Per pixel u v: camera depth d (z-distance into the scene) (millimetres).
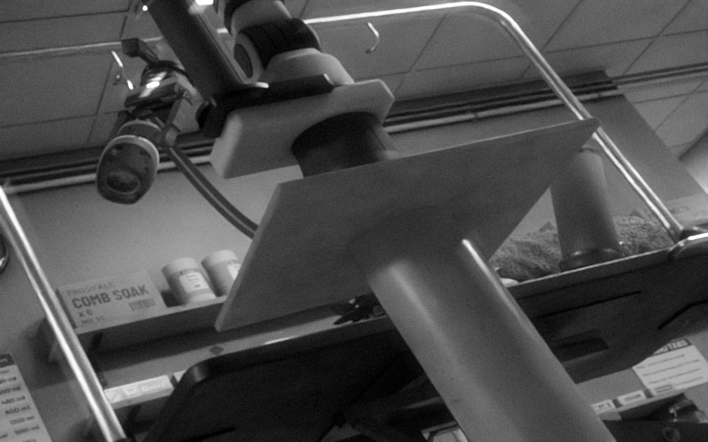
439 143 5052
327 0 4259
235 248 4432
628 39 5453
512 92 5371
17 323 4006
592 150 1909
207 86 1329
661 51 5702
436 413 1946
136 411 3756
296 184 1131
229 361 1477
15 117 4189
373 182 1181
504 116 5262
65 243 4247
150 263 4291
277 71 1384
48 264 4176
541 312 1765
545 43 5181
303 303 1417
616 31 5335
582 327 1921
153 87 1705
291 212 1172
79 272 4189
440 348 1221
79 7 3782
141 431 3889
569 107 2377
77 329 3807
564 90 2388
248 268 1258
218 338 4177
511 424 1171
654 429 1786
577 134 1267
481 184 1292
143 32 4021
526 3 4811
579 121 1261
